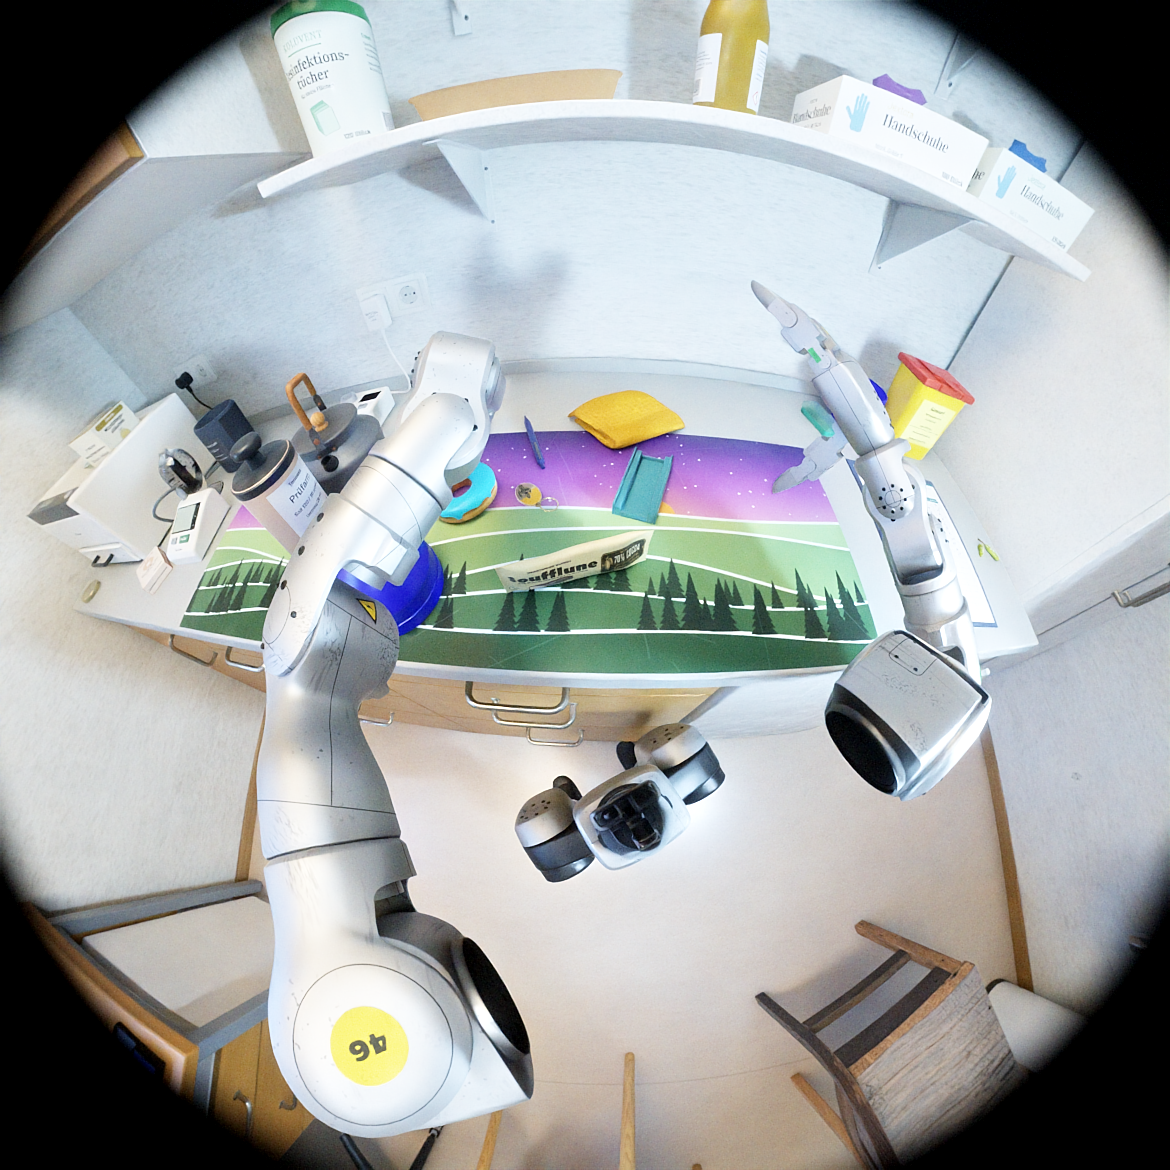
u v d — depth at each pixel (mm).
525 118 182
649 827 319
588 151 310
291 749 110
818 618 377
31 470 272
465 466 200
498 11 143
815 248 400
